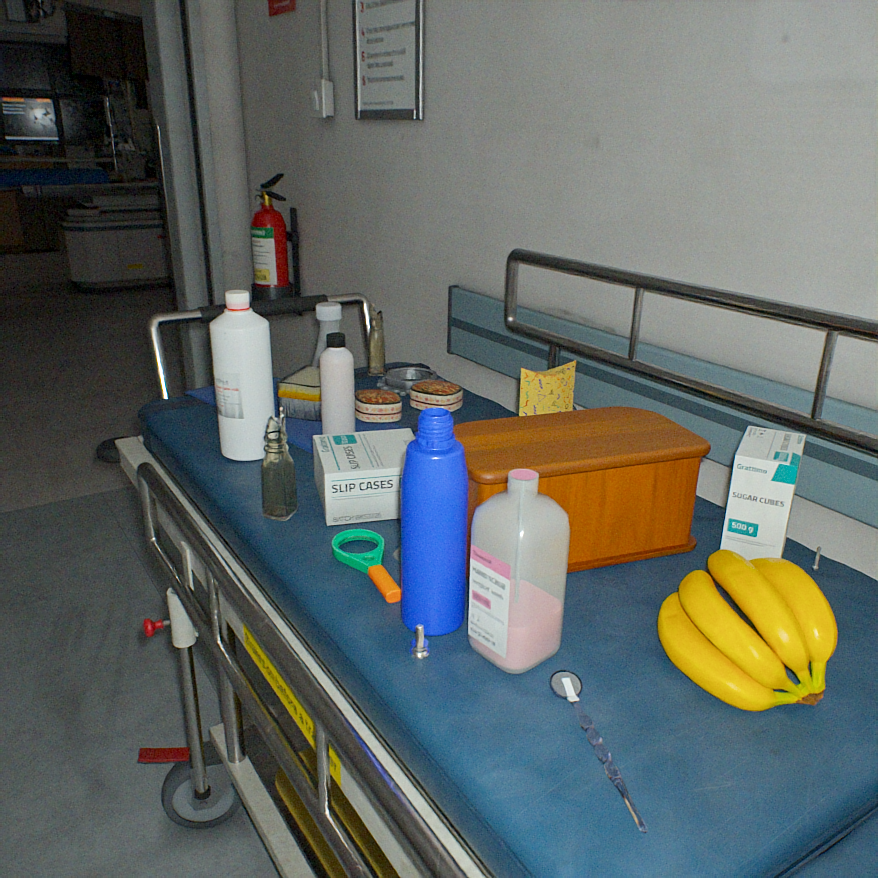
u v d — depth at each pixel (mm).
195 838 1502
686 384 1144
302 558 918
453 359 1859
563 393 1125
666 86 1216
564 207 1451
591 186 1385
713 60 1141
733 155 1141
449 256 1793
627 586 871
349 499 984
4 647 2036
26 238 6325
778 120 1075
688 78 1181
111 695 1870
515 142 1532
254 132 2609
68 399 3841
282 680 853
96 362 4433
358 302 1687
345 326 2311
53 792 1601
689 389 1142
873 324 906
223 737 1467
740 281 1170
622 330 1387
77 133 6676
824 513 1126
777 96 1070
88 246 5971
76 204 6283
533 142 1489
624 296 1368
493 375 1736
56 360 4458
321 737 716
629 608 831
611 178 1343
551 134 1445
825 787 615
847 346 1052
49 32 6379
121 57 4030
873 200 990
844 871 544
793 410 1017
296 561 913
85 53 3777
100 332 5060
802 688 687
